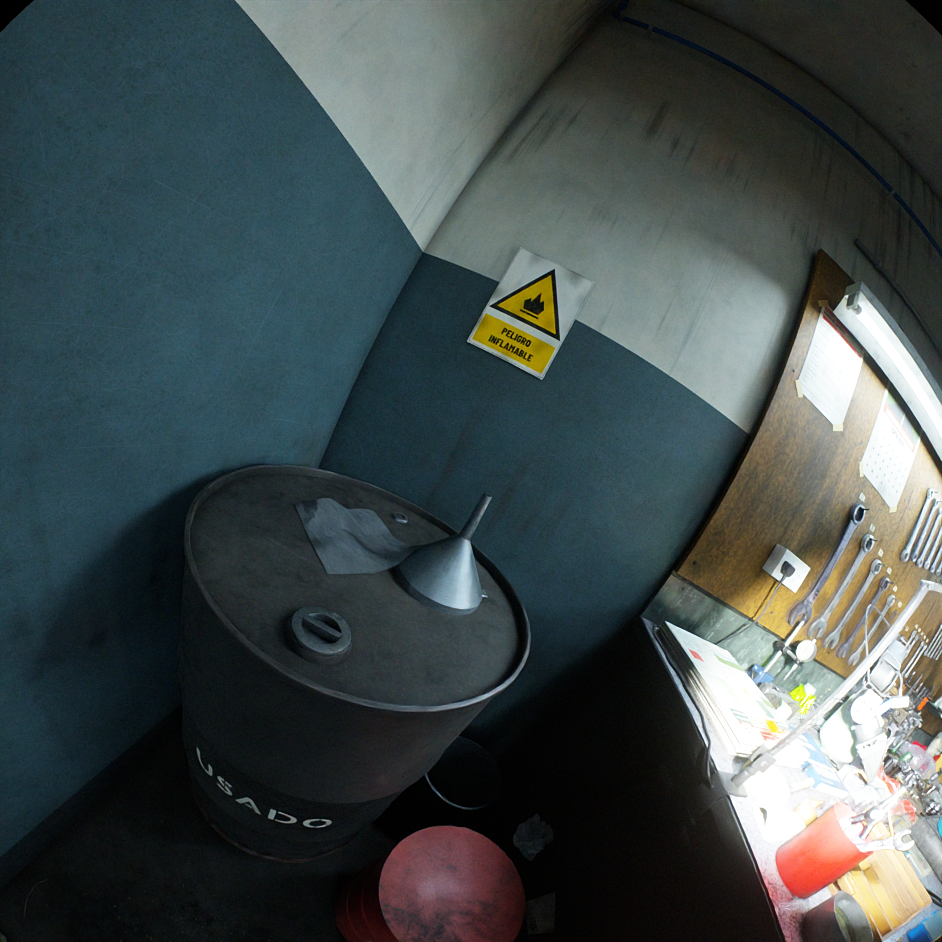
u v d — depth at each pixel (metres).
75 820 0.233
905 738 0.527
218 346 0.399
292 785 0.337
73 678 0.288
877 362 0.516
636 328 0.714
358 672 0.331
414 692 0.343
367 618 0.419
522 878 0.560
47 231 0.107
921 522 0.556
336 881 0.502
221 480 0.480
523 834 0.699
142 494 0.376
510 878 0.407
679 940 0.167
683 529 0.774
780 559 0.663
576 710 0.844
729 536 0.722
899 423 0.551
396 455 0.860
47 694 0.231
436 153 0.528
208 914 0.260
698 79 0.485
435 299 0.777
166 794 0.467
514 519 0.839
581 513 0.811
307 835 0.424
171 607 0.523
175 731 0.638
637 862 0.351
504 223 0.715
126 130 0.110
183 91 0.124
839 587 0.673
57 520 0.240
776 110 0.445
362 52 0.229
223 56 0.121
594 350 0.741
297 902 0.402
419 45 0.273
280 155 0.281
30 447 0.182
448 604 0.515
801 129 0.440
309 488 0.658
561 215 0.688
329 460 0.893
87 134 0.081
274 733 0.299
